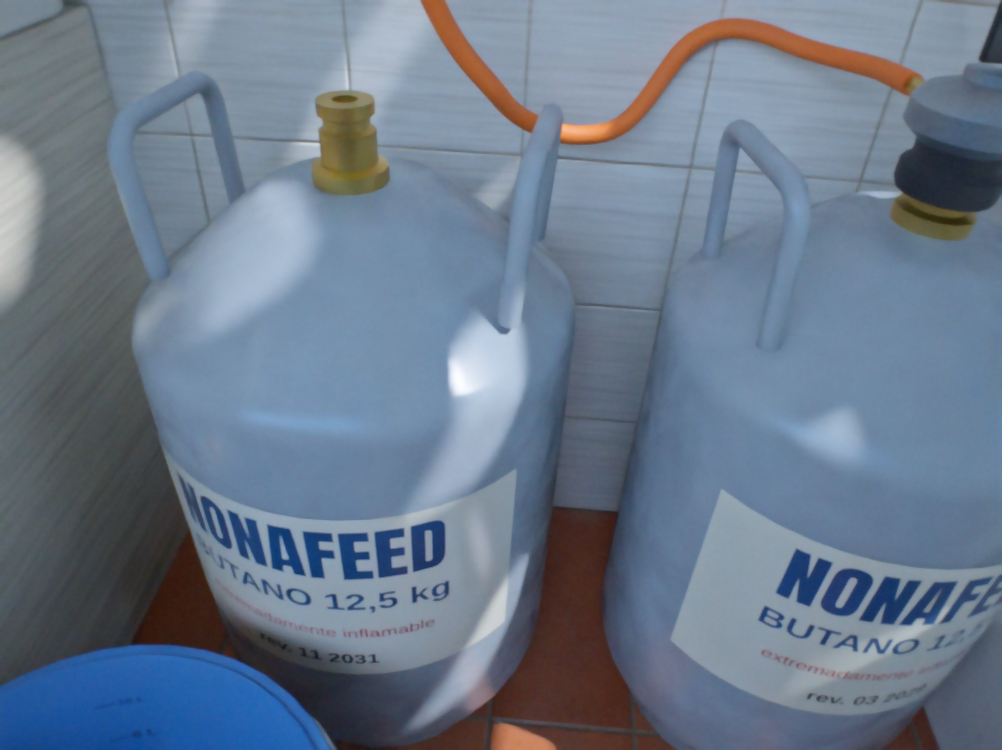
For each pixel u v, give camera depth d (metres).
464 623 0.524
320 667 0.525
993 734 0.609
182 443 0.428
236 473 0.413
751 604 0.479
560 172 0.648
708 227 0.493
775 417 0.408
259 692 0.443
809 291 0.427
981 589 0.430
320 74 0.609
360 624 0.487
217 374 0.398
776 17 0.557
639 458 0.561
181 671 0.460
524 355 0.433
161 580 0.795
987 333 0.390
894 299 0.402
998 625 0.618
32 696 0.439
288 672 0.545
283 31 0.590
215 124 0.498
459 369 0.408
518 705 0.707
